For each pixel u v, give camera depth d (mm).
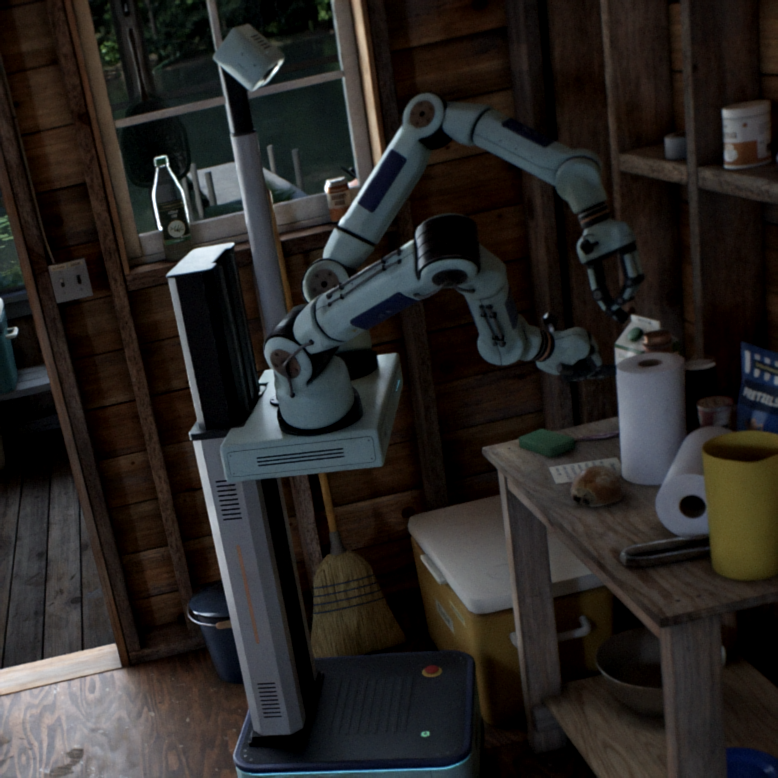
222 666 3614
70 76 3222
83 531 5023
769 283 2739
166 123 5682
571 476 2511
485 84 3473
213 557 3923
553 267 3529
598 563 2161
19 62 3338
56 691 3812
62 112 3395
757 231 2711
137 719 3555
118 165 3430
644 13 2915
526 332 2274
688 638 1974
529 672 2919
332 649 3606
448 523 3424
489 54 3445
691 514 2155
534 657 2905
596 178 2388
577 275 3499
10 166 3290
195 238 3523
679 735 2041
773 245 2687
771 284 2731
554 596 3006
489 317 2120
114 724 3556
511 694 3102
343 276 2650
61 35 3184
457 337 3734
